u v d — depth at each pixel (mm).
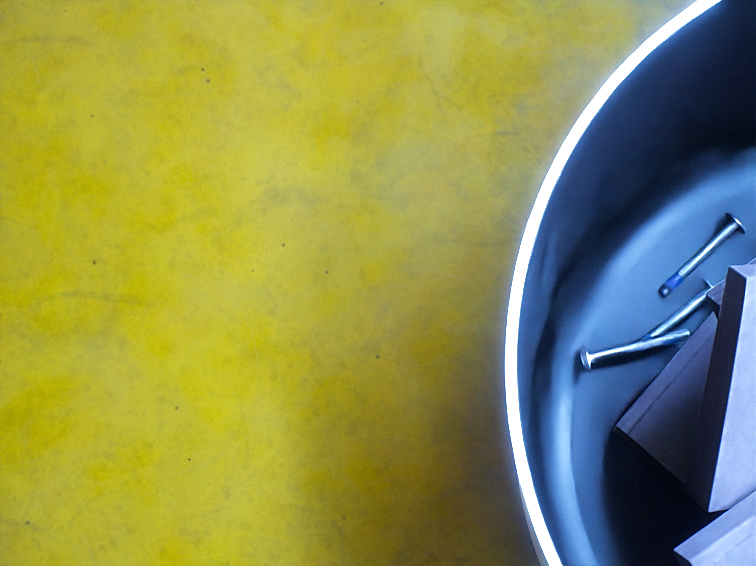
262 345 1008
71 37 1041
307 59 1043
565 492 991
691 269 1013
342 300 1015
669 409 984
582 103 1044
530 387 985
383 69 1044
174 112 1034
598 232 1004
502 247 1024
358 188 1029
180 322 1009
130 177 1025
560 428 998
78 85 1035
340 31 1048
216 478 992
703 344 992
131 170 1026
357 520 990
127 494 988
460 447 1000
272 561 983
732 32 890
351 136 1035
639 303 1015
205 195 1024
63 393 998
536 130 1039
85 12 1044
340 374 1006
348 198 1027
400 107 1039
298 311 1013
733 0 858
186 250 1017
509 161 1035
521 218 1028
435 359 1010
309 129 1035
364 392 1004
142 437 995
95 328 1006
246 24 1046
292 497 991
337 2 1051
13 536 981
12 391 997
